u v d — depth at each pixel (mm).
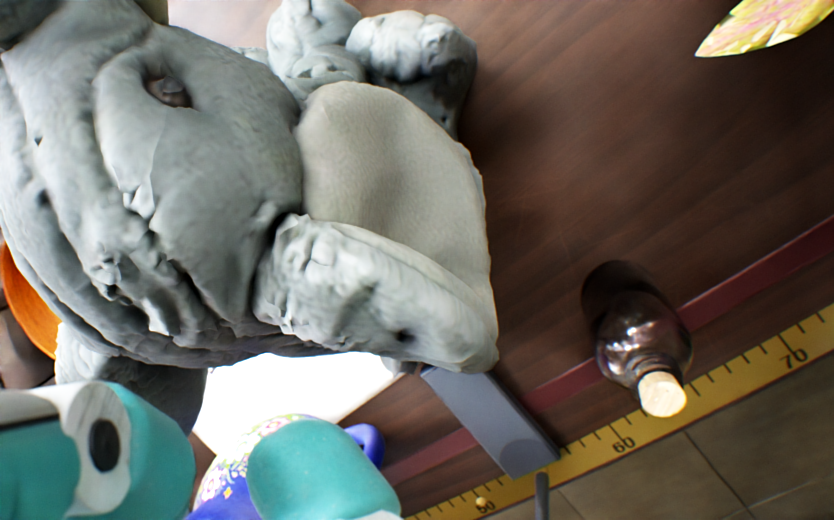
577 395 284
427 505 352
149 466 59
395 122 177
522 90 255
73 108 121
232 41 320
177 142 123
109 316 135
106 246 120
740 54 205
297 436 72
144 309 135
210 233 123
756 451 981
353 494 64
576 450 292
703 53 140
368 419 354
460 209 175
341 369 352
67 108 121
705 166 225
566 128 251
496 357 146
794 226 212
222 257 126
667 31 217
